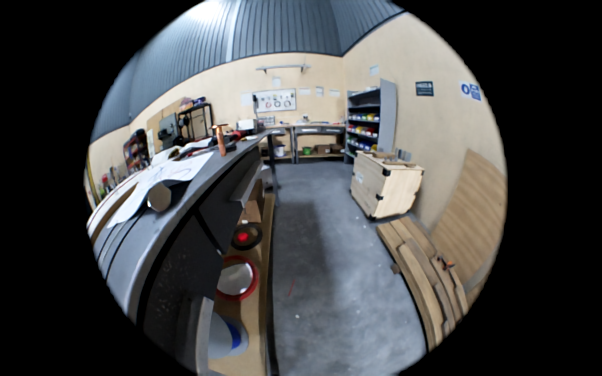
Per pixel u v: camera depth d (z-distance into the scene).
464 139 0.379
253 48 1.888
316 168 2.660
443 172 0.748
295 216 1.409
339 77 2.463
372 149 1.705
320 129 2.535
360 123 2.311
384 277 0.691
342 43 1.769
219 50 1.687
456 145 0.506
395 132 1.437
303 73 2.412
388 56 0.867
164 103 2.099
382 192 1.019
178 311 0.058
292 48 1.984
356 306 0.555
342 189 1.873
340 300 0.618
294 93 2.672
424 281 0.423
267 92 2.627
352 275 0.772
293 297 0.670
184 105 2.155
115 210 0.071
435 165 0.853
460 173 0.513
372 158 1.148
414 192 1.064
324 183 2.061
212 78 2.165
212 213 0.202
